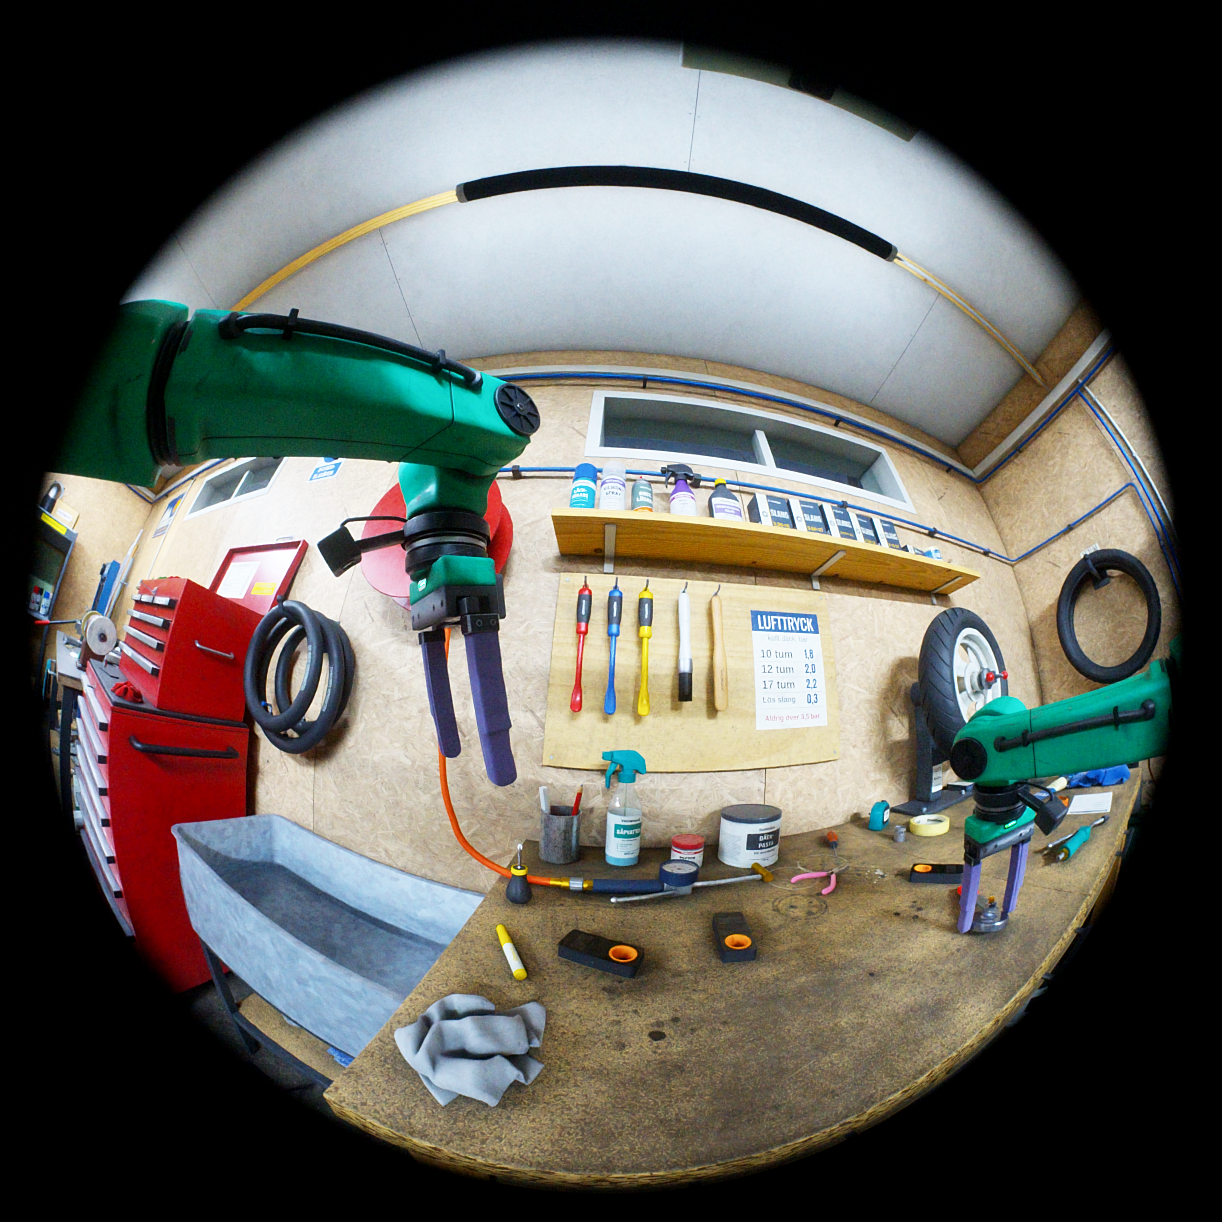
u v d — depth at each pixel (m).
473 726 0.681
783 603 0.773
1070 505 0.455
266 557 0.825
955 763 0.166
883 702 0.695
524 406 0.181
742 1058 0.079
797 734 0.662
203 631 0.443
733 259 0.716
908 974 0.096
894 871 0.297
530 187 0.415
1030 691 0.667
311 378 0.074
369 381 0.097
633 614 0.759
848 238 0.406
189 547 0.890
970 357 0.638
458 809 0.614
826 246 0.540
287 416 0.077
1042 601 0.695
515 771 0.185
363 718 0.673
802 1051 0.068
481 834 0.597
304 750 0.532
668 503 0.889
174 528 0.965
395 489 0.686
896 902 0.219
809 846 0.498
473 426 0.151
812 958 0.180
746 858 0.460
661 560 0.826
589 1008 0.152
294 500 0.932
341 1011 0.137
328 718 0.560
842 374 1.082
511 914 0.302
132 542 0.938
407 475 0.205
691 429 1.181
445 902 0.481
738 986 0.167
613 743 0.661
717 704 0.641
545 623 0.766
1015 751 0.109
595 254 0.764
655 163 0.388
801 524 0.719
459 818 0.607
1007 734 0.120
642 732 0.669
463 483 0.205
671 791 0.640
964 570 0.654
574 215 0.603
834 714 0.675
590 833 0.607
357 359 0.090
